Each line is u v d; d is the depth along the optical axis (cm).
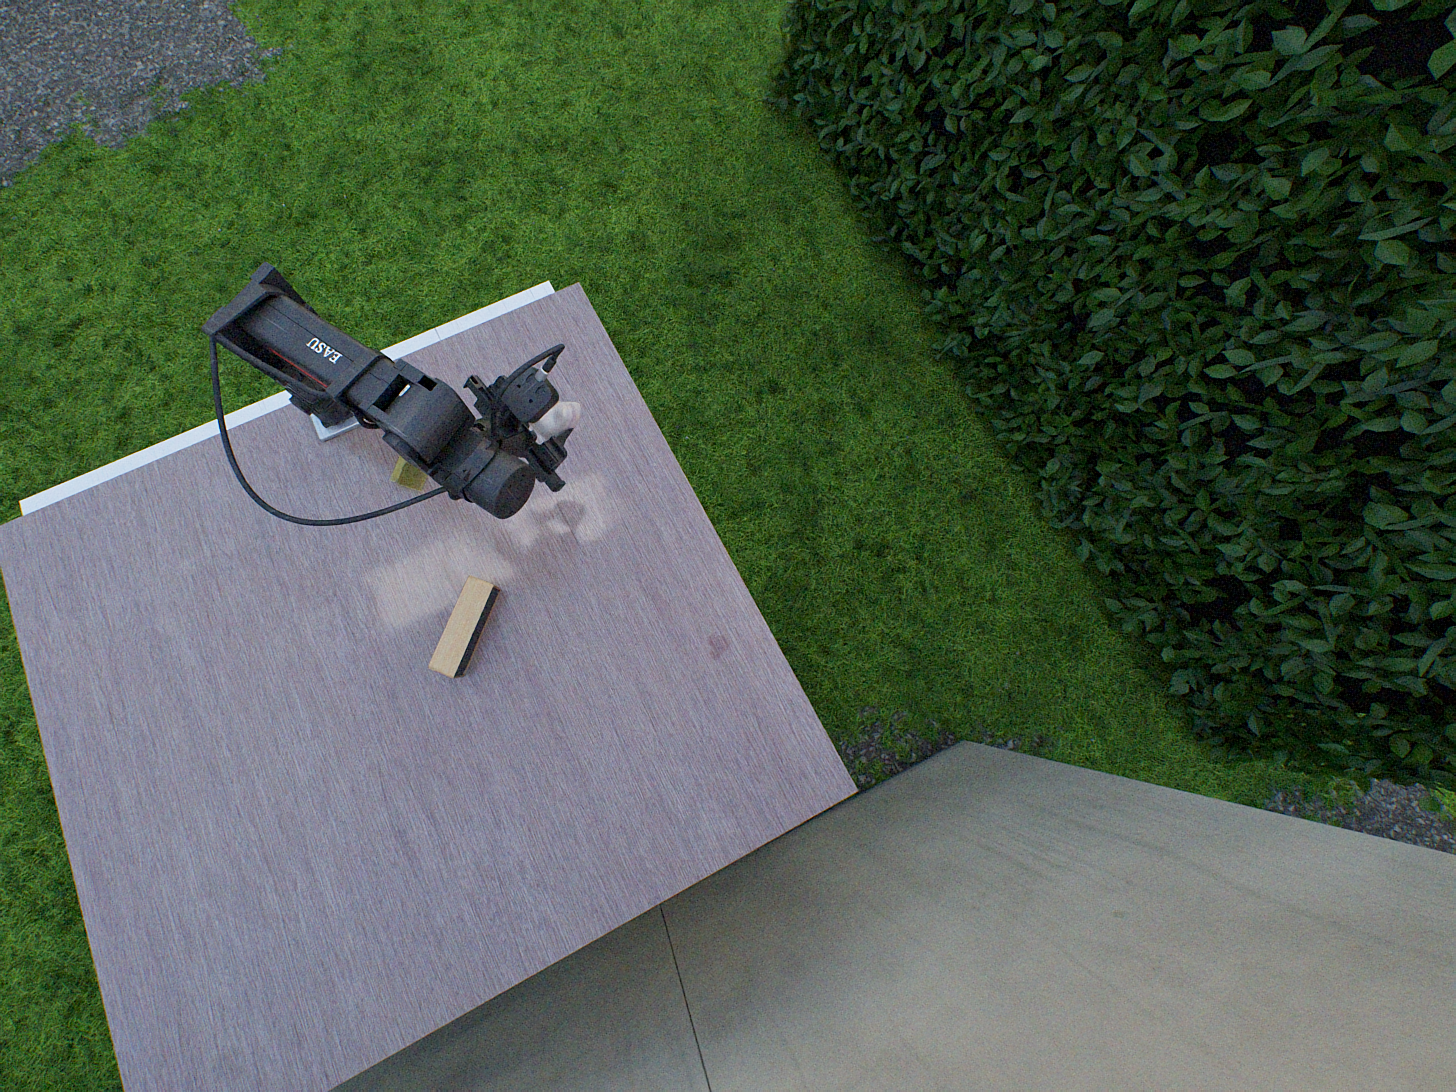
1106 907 81.2
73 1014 137.8
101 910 81.6
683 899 139.3
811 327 185.3
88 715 88.0
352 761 86.6
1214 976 65.4
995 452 175.1
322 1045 77.8
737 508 170.3
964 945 86.2
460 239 192.7
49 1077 135.2
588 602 92.7
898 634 161.6
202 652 90.4
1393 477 105.8
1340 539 114.0
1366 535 106.2
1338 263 97.0
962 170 148.3
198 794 85.4
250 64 210.7
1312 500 114.2
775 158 201.7
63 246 191.2
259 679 89.5
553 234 193.4
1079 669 159.5
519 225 194.2
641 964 120.4
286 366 59.8
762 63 212.2
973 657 160.1
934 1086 67.8
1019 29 125.3
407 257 190.9
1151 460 144.8
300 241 192.2
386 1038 78.1
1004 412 166.9
